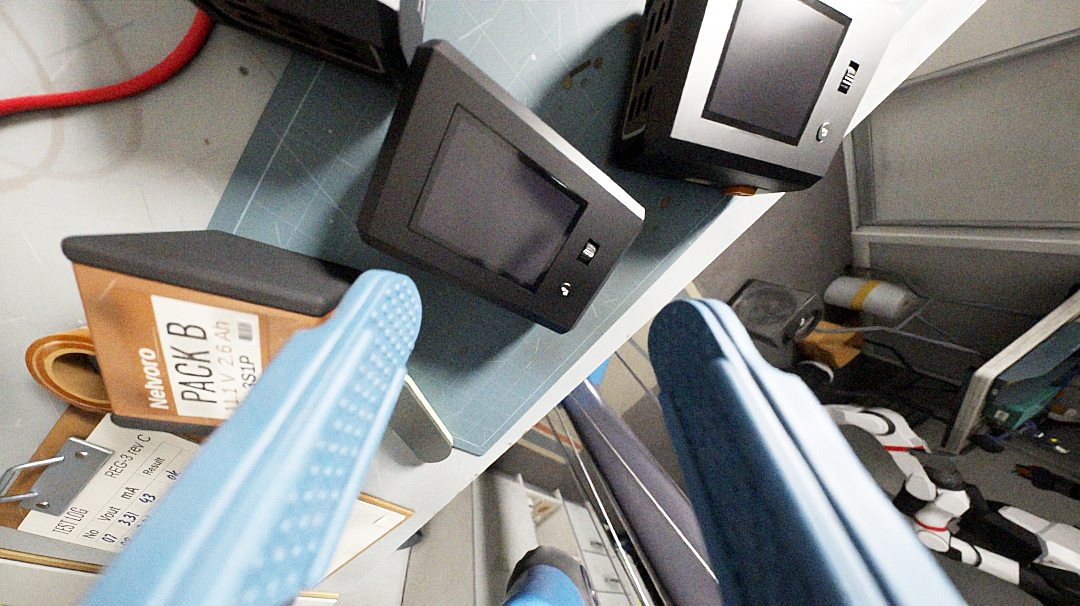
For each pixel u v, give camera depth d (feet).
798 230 4.205
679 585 1.326
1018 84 2.366
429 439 0.511
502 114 0.239
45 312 0.313
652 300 0.538
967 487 2.979
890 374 7.555
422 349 0.457
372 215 0.252
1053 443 3.032
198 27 0.240
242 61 0.265
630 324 0.553
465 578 3.086
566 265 0.321
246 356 0.253
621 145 0.341
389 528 0.650
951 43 2.430
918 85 2.855
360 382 0.177
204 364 0.246
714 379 0.167
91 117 0.253
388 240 0.263
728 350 0.172
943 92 2.758
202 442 0.435
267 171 0.304
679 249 0.489
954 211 3.427
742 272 4.322
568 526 5.209
